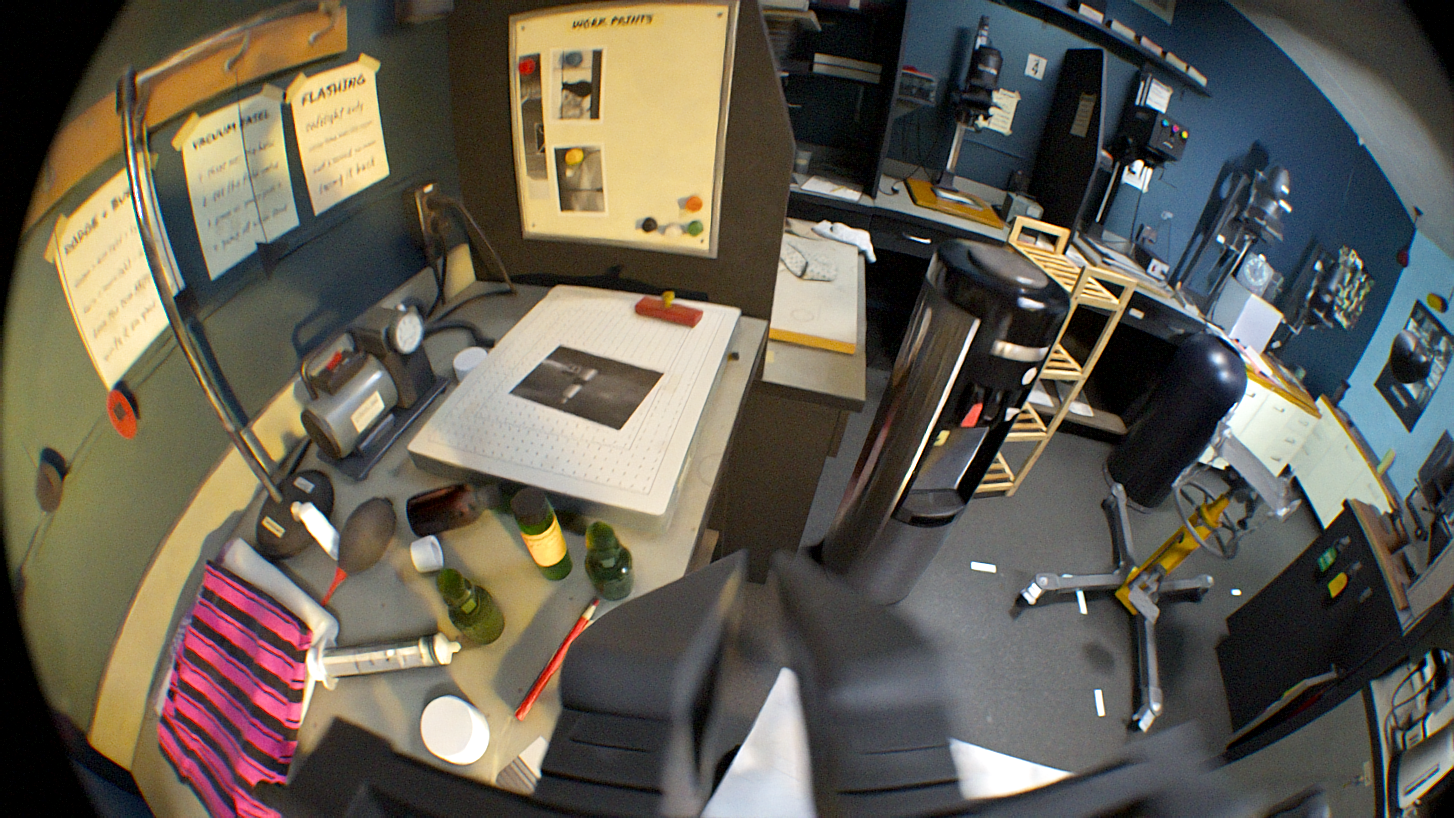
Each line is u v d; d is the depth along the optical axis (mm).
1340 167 975
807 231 1372
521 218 705
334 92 332
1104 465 1956
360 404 415
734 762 439
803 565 122
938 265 756
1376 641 424
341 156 398
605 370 565
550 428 483
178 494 237
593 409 512
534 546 350
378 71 388
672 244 715
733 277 744
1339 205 1132
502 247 759
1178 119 1413
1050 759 1004
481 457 440
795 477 1038
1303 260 1516
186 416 248
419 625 331
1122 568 1417
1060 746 1031
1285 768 418
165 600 189
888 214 1564
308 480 382
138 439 171
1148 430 1643
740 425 961
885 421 987
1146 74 1257
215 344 281
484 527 420
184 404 243
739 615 1309
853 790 51
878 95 1812
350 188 439
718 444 547
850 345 950
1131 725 1046
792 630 114
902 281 2437
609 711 62
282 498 351
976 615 1368
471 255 778
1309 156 1092
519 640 346
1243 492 875
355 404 408
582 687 62
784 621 120
